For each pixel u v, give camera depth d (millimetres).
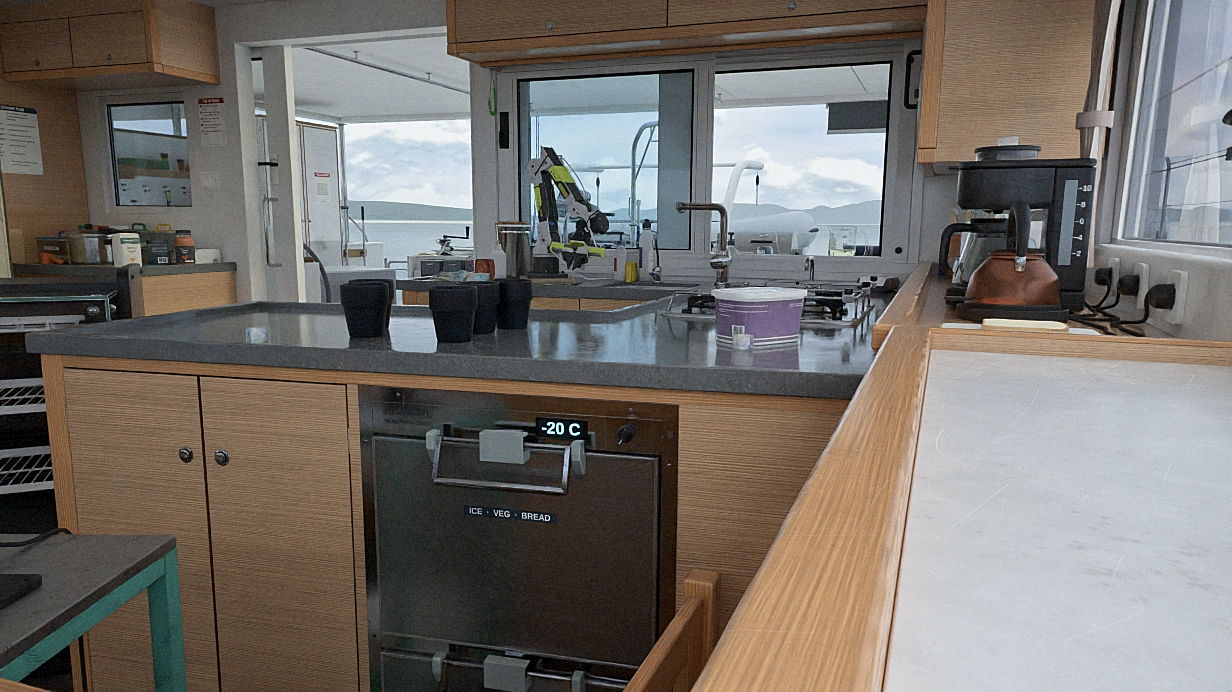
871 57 2818
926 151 2061
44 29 3622
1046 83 1954
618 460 1204
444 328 1452
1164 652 292
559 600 1262
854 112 6557
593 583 1244
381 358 1274
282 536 1384
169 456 1416
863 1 2428
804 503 360
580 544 1239
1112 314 1537
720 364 1262
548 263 2966
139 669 1503
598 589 1243
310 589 1386
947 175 2642
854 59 2838
